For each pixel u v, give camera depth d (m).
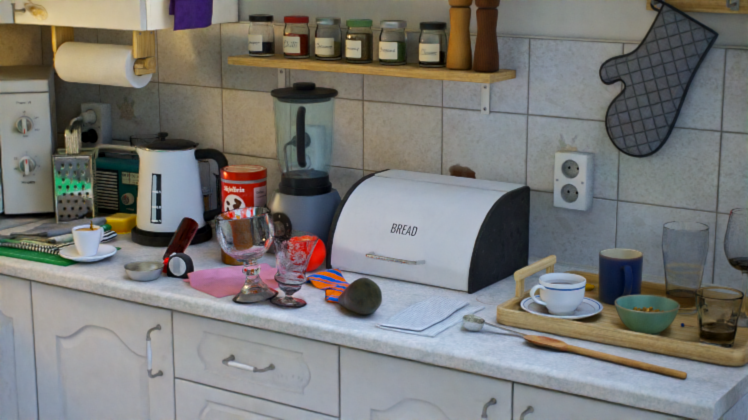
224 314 2.455
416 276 2.587
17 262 2.763
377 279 2.627
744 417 2.087
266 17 2.961
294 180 2.770
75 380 2.763
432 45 2.738
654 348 2.168
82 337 2.730
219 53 3.155
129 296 2.586
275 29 3.050
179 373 2.590
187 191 2.894
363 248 2.654
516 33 2.717
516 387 2.165
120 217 3.027
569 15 2.644
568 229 2.722
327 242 2.779
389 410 2.323
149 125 3.324
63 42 3.084
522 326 2.300
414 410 2.289
